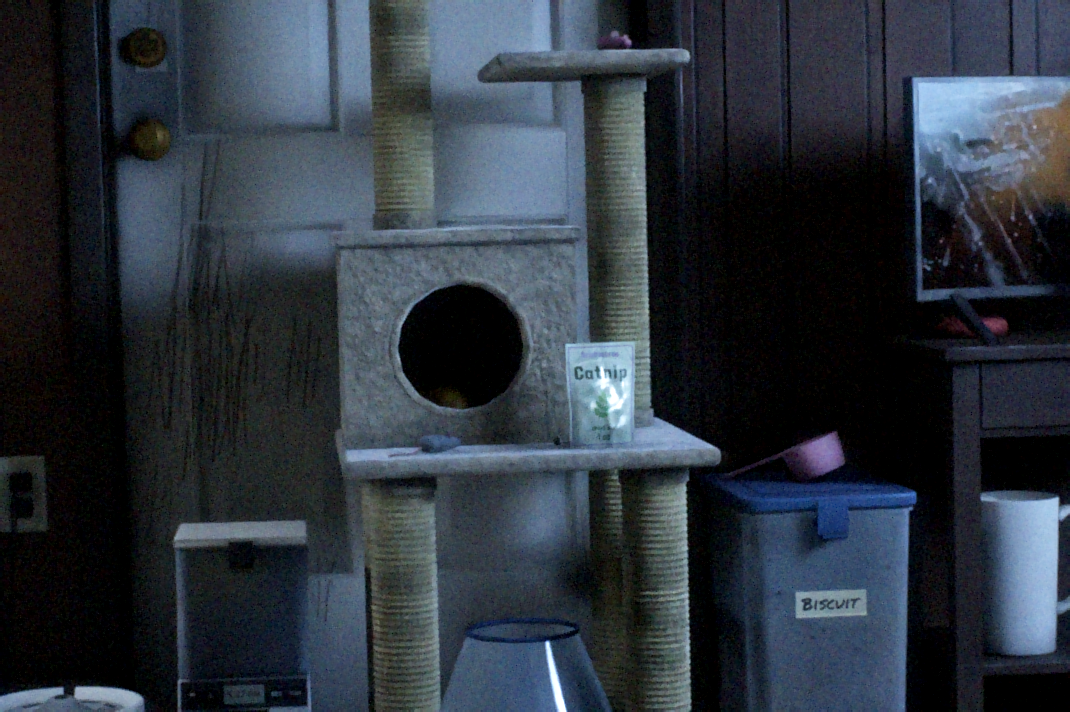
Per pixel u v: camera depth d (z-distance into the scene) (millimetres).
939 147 3200
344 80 3476
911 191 3193
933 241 3203
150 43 3424
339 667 3530
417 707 2979
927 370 3312
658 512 2996
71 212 3356
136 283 3460
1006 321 3532
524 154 3513
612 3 3513
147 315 3465
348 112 3480
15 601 3392
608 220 3261
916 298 3199
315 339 3499
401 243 3043
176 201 3459
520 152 3512
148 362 3469
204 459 3501
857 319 3506
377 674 2998
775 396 3499
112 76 3426
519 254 3070
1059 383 3154
